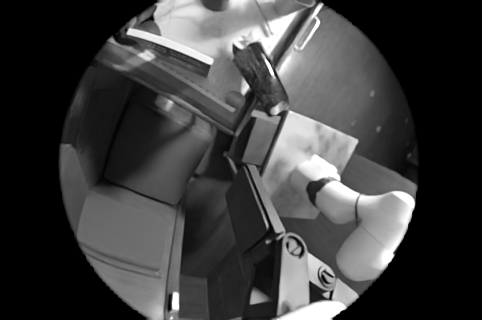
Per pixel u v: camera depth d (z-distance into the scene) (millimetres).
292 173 607
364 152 1707
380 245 292
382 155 1813
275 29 354
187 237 1613
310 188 518
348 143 617
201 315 1521
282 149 558
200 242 1681
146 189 802
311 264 63
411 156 1914
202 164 1326
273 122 1086
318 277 59
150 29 230
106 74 386
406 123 1721
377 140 1687
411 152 1945
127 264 482
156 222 688
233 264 1655
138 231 594
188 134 744
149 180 783
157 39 177
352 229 808
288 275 51
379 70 1333
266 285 65
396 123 1666
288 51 357
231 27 334
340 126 1486
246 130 1066
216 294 1644
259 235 65
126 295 400
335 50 1177
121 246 499
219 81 378
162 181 800
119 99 555
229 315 1326
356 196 398
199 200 1462
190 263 1790
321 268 63
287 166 592
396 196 304
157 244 596
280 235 69
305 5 256
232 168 975
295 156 582
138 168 746
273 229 60
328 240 896
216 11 312
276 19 344
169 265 585
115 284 407
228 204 95
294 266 54
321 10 932
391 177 739
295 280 50
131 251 507
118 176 743
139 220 641
